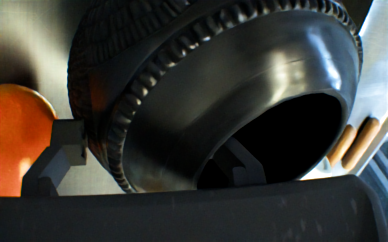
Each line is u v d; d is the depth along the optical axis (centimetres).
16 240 12.6
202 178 26.7
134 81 15.0
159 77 14.5
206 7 14.2
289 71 14.8
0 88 20.4
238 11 13.8
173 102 14.9
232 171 16.0
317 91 15.6
